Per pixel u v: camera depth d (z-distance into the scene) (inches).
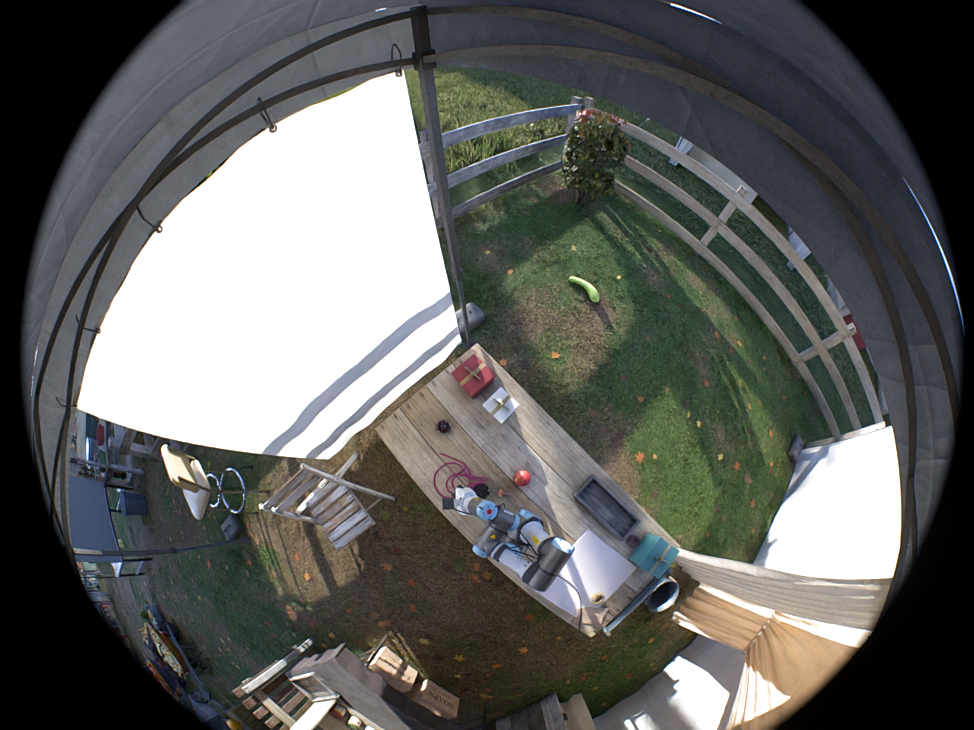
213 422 26.56
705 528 58.45
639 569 34.30
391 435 44.85
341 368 46.59
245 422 32.93
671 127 9.51
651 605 44.62
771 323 82.53
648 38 5.40
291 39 6.05
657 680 30.16
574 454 43.66
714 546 55.14
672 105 8.31
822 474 41.68
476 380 44.66
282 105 11.14
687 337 85.10
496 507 28.25
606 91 10.41
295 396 41.17
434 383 48.62
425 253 41.30
